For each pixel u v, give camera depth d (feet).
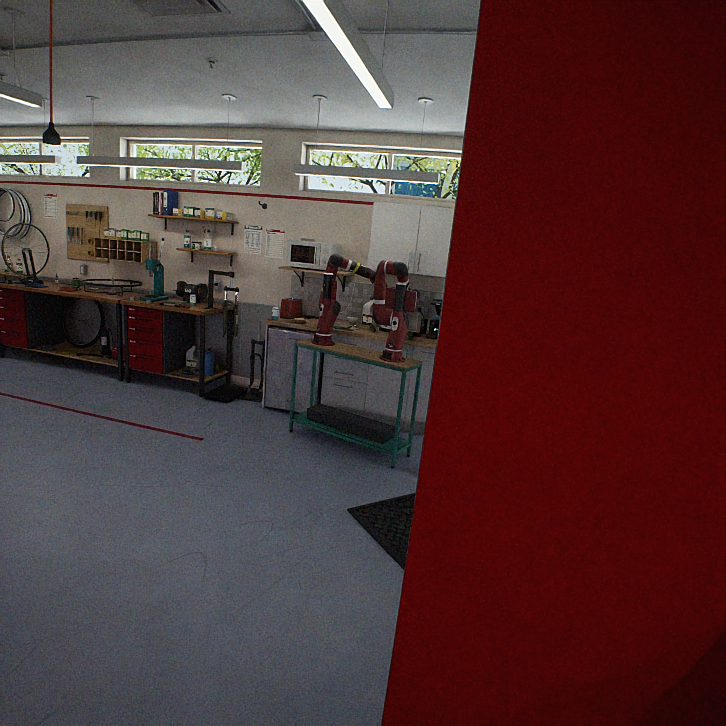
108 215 17.712
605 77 2.156
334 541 8.994
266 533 9.016
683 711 2.760
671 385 2.385
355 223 15.482
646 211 2.241
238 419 14.499
